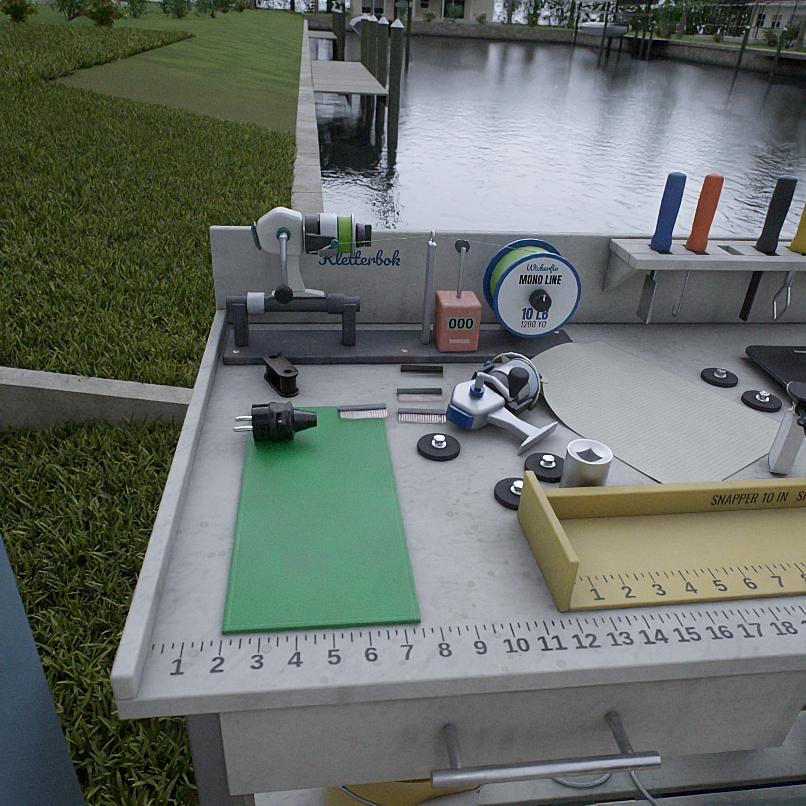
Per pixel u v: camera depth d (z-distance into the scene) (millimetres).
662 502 602
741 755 1077
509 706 511
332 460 655
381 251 901
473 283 939
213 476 630
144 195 4753
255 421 652
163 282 3504
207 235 4374
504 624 495
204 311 3348
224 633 473
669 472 672
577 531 581
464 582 529
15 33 13947
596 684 475
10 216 3903
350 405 736
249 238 872
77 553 1942
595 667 467
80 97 7456
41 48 10840
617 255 919
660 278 970
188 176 5417
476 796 783
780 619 513
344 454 664
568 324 987
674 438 728
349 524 575
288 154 7151
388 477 635
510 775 482
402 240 897
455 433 716
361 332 896
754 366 897
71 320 2971
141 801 1342
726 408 791
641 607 516
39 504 2141
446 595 516
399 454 677
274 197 5414
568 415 756
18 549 1959
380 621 486
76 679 1604
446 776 477
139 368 2777
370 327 941
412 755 527
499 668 461
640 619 506
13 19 20595
